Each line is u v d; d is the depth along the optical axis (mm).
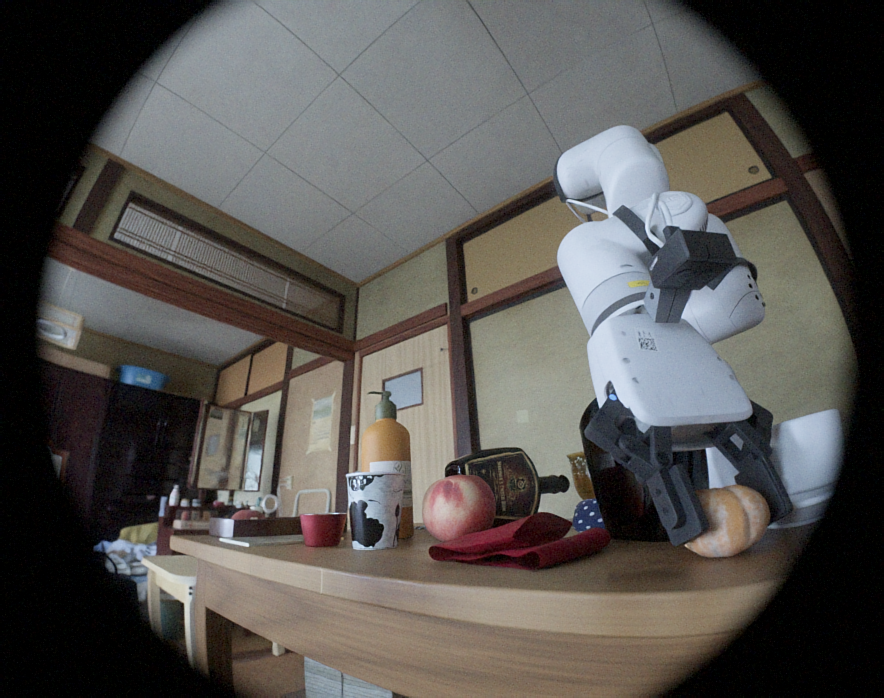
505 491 544
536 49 1385
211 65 1318
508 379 1871
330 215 2217
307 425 2776
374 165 1903
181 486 3193
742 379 1221
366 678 259
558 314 1810
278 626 340
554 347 1768
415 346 2311
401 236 2436
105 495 2629
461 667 219
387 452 547
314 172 1912
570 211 1951
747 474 218
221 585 432
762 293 1252
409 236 2441
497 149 1852
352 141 1758
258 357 3814
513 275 2057
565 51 1391
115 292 2756
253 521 524
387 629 263
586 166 529
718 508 188
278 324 2215
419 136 1758
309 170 1897
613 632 151
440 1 1204
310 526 430
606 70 1463
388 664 252
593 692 170
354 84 1490
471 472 536
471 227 2308
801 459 231
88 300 2814
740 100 1455
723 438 238
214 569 454
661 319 266
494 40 1356
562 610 169
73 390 2644
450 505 397
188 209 1939
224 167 1814
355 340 2715
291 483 2655
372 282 2824
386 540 401
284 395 3109
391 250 2564
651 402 229
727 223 1400
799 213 1221
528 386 1790
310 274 2574
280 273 2399
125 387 3033
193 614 968
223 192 1969
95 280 2570
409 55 1393
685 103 1589
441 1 1205
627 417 256
